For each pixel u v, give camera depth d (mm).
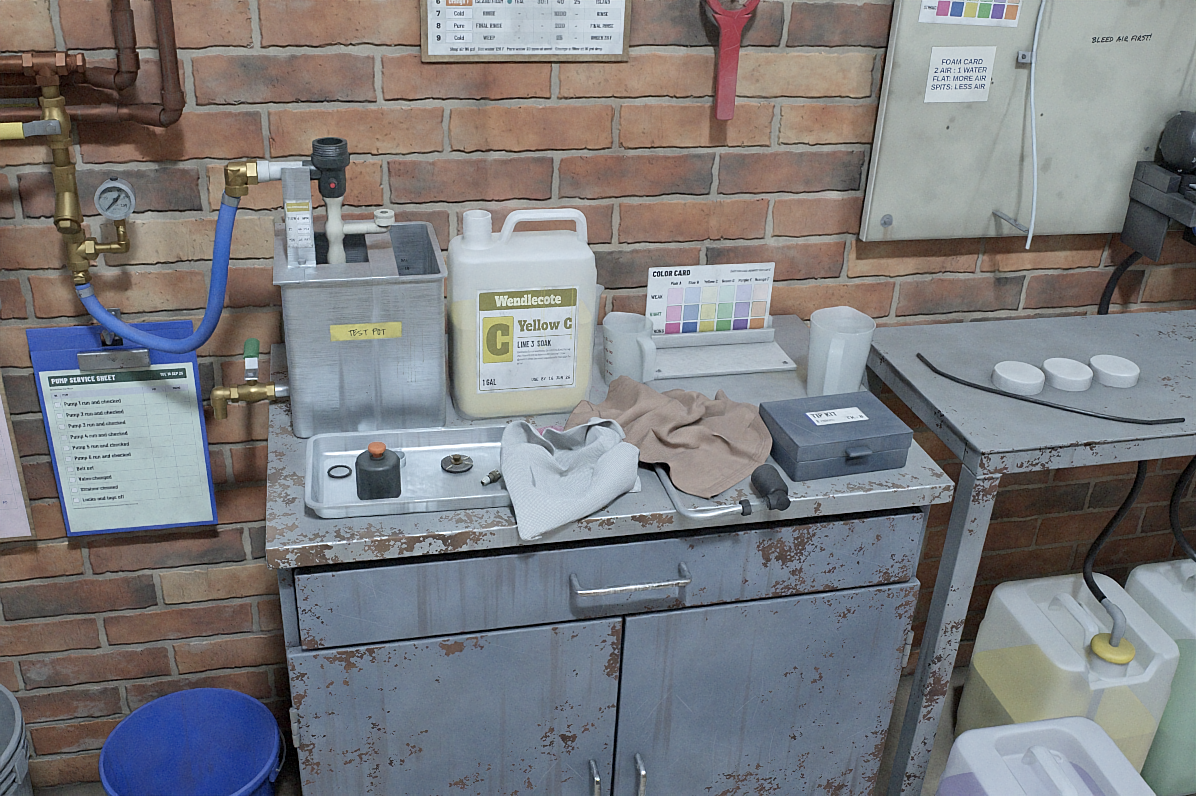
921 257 1951
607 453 1391
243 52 1547
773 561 1478
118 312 1671
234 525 1883
